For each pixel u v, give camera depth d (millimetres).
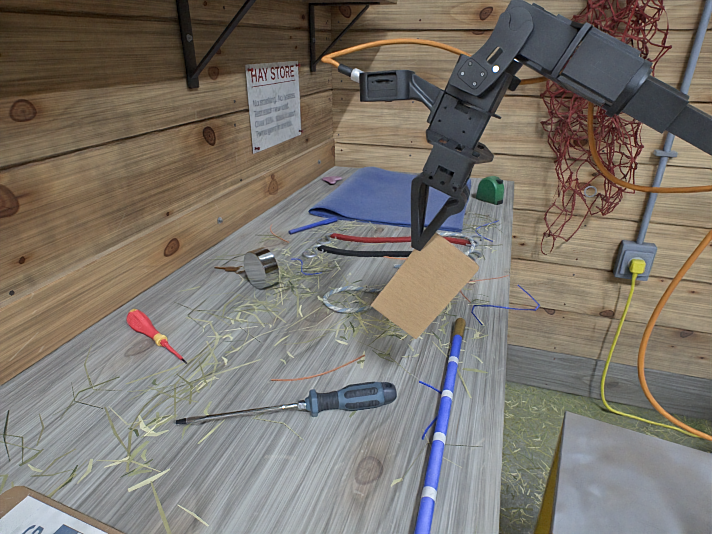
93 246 753
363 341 710
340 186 1409
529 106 1477
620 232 1550
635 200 1496
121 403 586
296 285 871
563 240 1618
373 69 1576
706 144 341
